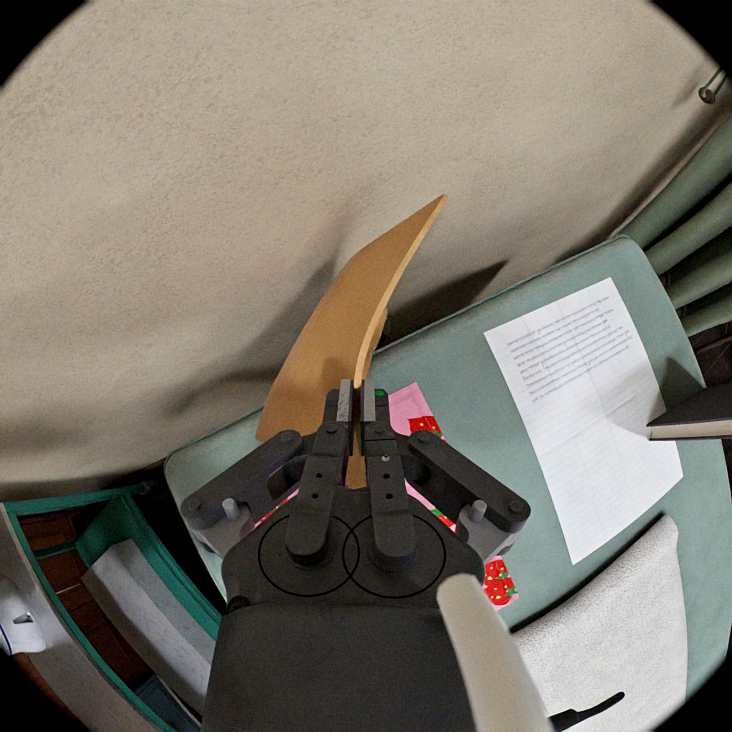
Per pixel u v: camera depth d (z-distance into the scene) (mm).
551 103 242
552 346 354
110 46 72
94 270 204
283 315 468
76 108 90
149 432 646
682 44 126
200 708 591
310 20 114
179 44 95
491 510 107
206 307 349
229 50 114
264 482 125
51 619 325
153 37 82
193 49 102
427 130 242
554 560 310
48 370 262
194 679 618
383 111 206
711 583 269
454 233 464
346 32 130
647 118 291
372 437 140
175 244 237
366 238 378
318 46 134
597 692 240
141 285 256
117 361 339
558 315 360
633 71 192
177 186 187
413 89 192
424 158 279
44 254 155
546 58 179
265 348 550
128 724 275
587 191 496
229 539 103
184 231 230
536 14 130
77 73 72
